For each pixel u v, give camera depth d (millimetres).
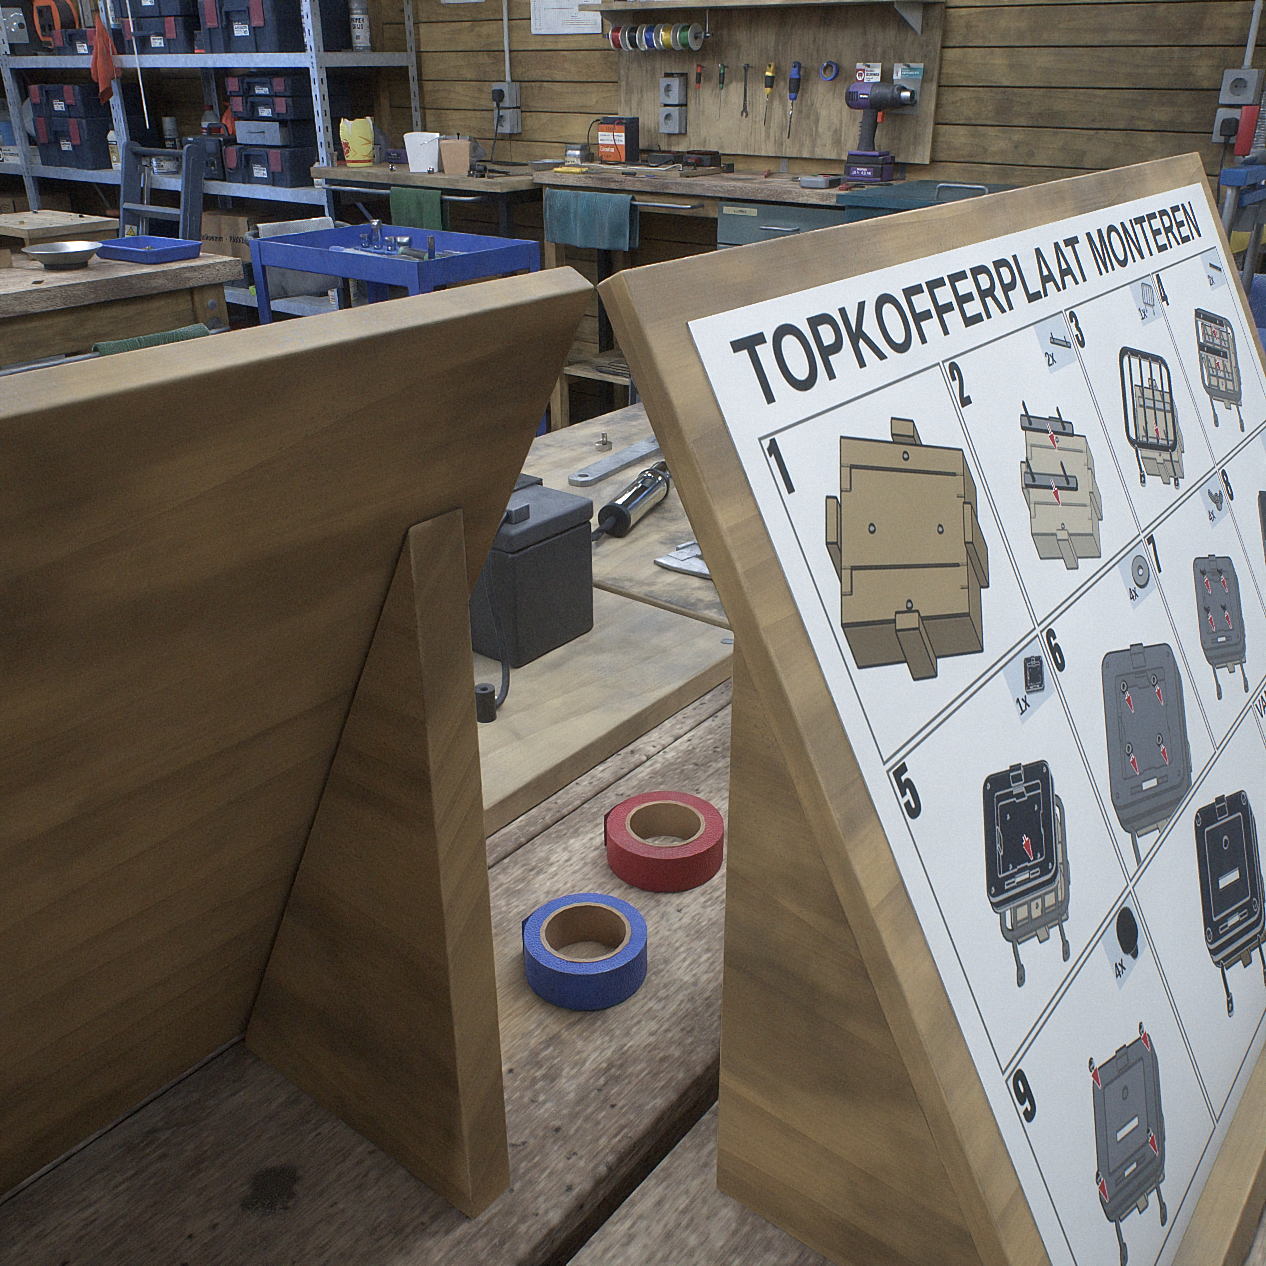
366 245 2576
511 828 580
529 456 1117
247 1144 411
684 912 522
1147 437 462
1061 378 416
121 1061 383
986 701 338
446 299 242
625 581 851
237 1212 387
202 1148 410
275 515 241
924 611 324
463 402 263
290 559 256
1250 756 473
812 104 3444
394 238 2520
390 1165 403
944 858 308
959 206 388
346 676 313
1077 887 354
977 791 325
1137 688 410
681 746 648
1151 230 511
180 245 2391
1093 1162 330
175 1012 388
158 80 5381
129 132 5182
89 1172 401
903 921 291
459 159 3779
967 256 384
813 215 3129
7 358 2155
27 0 5795
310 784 343
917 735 310
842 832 281
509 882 542
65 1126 387
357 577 282
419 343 236
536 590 684
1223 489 511
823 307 318
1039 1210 307
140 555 219
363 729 324
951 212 383
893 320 343
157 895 320
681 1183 397
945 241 376
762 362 294
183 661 253
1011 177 3192
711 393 279
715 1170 401
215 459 216
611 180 3464
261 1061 446
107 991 339
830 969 327
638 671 688
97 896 296
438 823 319
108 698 242
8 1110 345
